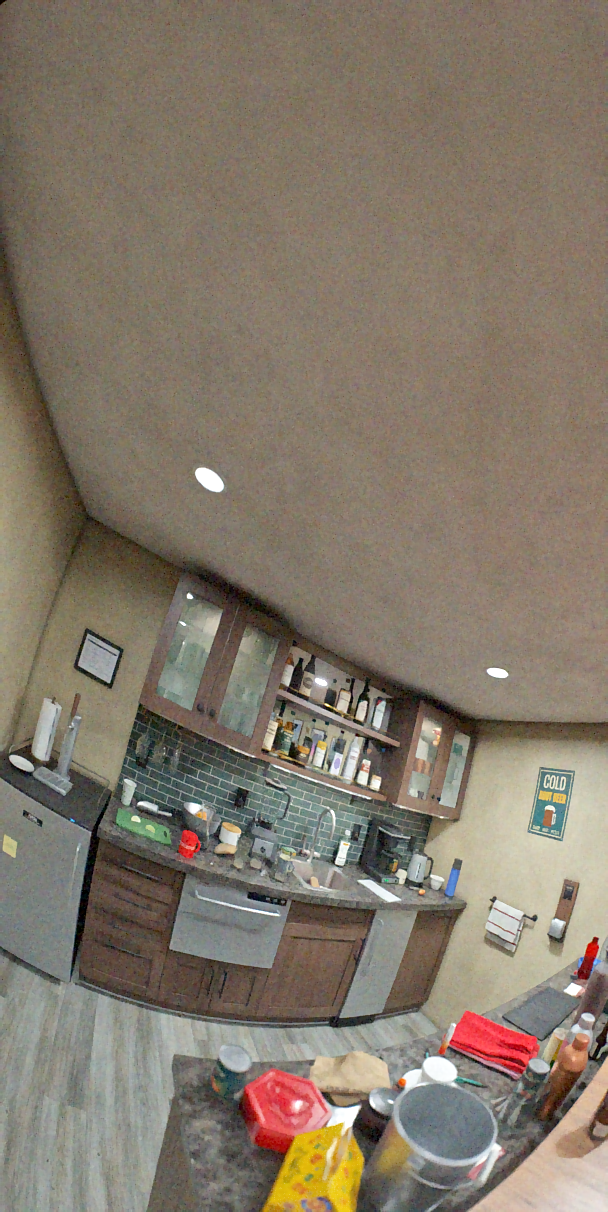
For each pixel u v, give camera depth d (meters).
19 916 0.943
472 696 2.213
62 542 1.607
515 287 0.346
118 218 0.366
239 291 0.509
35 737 1.448
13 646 1.318
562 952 1.302
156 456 1.091
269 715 1.945
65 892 1.091
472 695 2.193
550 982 0.969
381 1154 0.238
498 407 0.543
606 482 0.533
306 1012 1.545
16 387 0.720
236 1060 0.403
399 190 0.293
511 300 0.366
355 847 2.434
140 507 1.510
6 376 0.644
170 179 0.311
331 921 1.697
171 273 0.485
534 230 0.259
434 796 2.373
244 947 1.452
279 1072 0.432
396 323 0.488
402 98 0.173
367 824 2.499
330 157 0.272
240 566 1.728
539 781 1.993
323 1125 0.322
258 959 1.471
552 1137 0.166
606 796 1.496
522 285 0.337
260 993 1.456
